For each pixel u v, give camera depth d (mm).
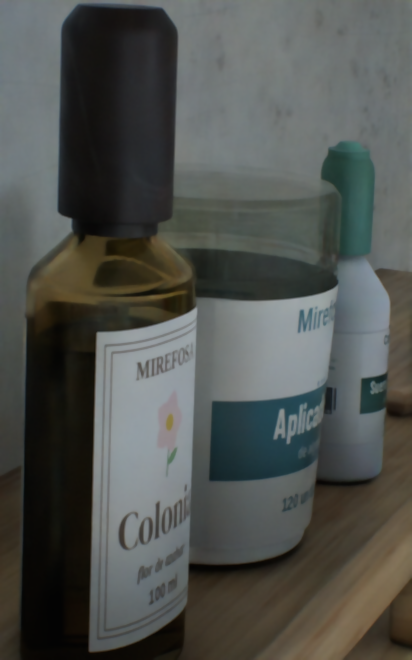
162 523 412
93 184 396
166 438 409
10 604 464
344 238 573
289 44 803
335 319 570
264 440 486
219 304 474
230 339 476
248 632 454
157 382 403
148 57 393
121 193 396
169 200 405
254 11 757
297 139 825
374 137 944
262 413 484
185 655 437
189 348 417
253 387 481
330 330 503
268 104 783
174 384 410
